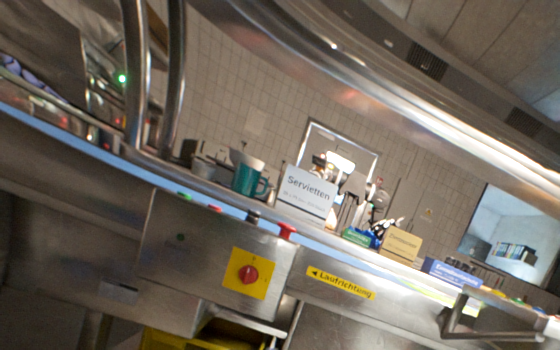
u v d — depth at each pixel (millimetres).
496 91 4910
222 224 714
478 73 4764
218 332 1976
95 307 835
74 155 709
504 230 9182
